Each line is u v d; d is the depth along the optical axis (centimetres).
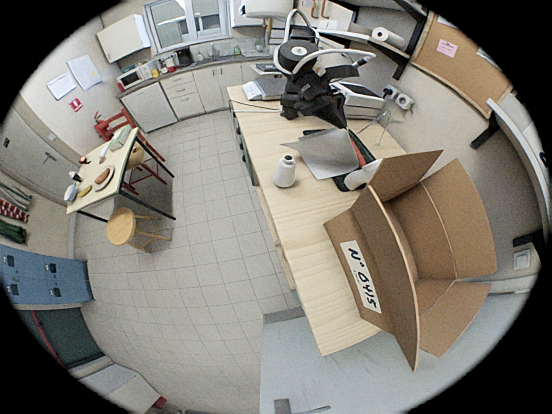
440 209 22.6
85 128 63.7
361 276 25.1
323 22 21.6
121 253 109.2
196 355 72.6
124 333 69.4
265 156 45.3
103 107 79.1
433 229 25.0
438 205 23.0
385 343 26.4
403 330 10.0
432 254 25.3
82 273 81.6
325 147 34.6
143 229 120.7
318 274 32.3
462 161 26.5
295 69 16.8
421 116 35.8
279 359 35.7
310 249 34.7
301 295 30.3
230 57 125.9
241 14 36.2
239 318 94.1
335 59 56.3
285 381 20.5
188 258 112.9
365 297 24.3
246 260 114.2
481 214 12.1
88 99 52.5
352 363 22.6
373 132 53.6
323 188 41.2
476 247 12.8
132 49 48.2
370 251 21.4
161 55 89.1
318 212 38.4
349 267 29.4
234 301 100.3
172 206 130.8
